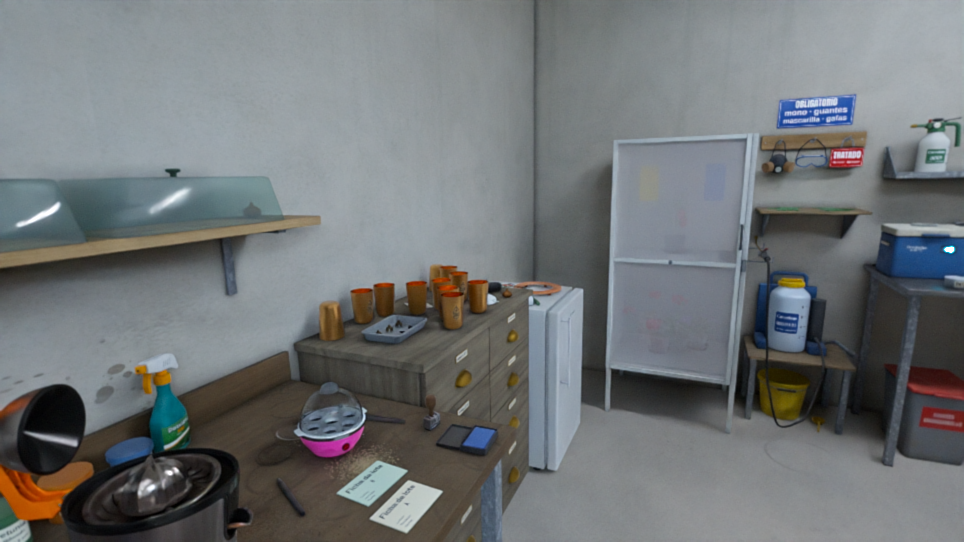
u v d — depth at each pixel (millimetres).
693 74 2918
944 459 2340
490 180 2751
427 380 1315
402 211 1958
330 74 1535
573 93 3236
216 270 1215
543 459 2304
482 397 1677
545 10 3210
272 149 1348
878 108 2583
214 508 584
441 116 2195
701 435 2648
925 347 2695
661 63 2979
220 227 955
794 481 2240
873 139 2616
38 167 876
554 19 3196
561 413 2295
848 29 2572
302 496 905
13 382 864
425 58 2039
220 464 657
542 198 3467
